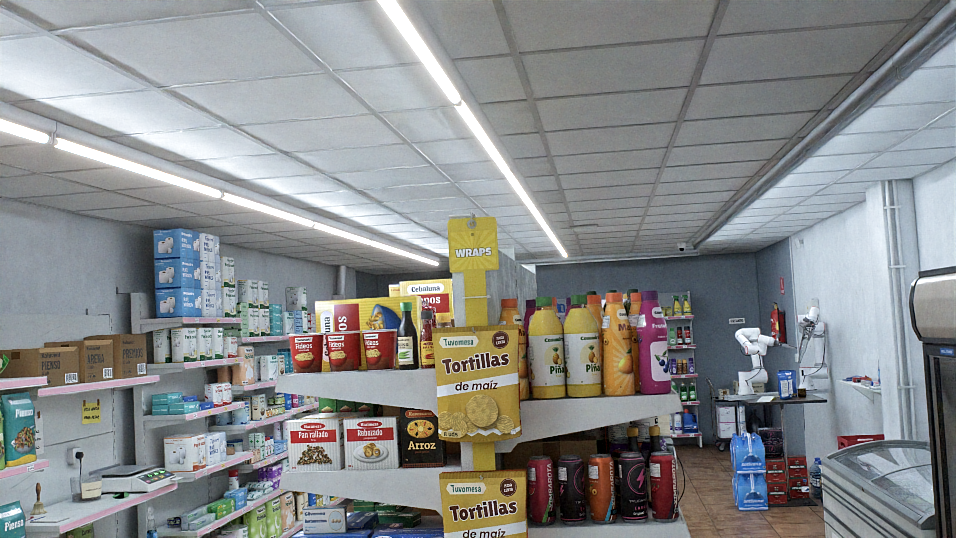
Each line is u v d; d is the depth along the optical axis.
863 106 3.487
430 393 2.331
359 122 3.691
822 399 8.162
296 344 2.412
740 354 12.515
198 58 2.740
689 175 5.513
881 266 6.239
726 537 7.203
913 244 6.094
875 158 5.193
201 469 6.119
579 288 12.867
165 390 6.385
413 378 2.340
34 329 4.942
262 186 5.109
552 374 2.311
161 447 6.274
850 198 7.079
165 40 2.558
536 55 2.900
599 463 2.283
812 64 3.161
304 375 2.379
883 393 6.361
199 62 2.779
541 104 3.549
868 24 2.722
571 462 2.295
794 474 8.476
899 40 2.918
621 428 2.787
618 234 9.066
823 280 8.798
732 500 8.633
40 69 2.751
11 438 4.194
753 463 8.131
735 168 5.336
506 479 2.214
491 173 5.083
